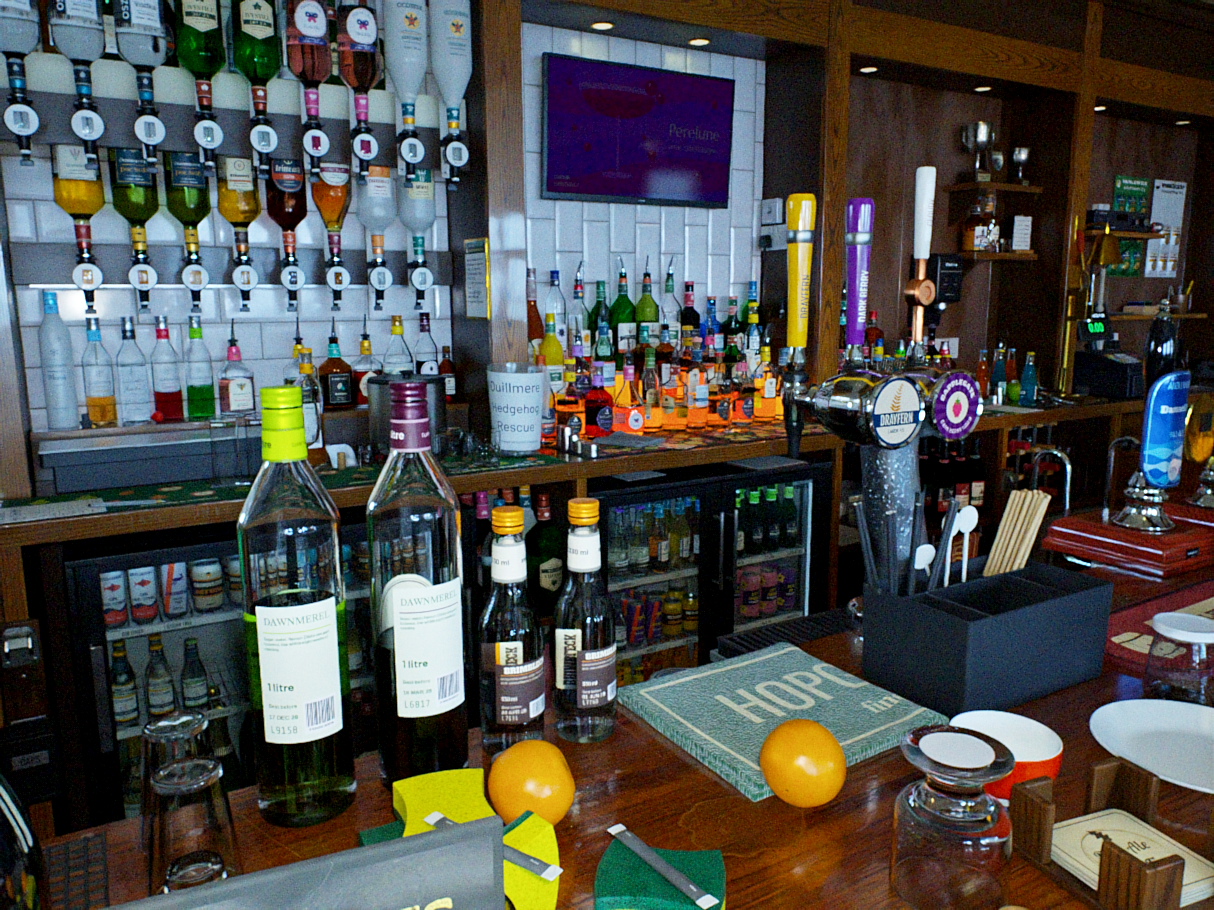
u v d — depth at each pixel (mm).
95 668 1913
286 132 2289
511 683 818
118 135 2106
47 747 1791
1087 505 3726
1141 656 1049
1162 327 1390
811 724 751
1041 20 3489
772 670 1008
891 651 968
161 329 2328
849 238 1150
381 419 2414
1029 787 687
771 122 3245
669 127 3003
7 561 1789
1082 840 680
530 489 2696
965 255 3726
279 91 2278
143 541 1998
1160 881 590
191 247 2284
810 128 3080
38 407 2269
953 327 3951
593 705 857
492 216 2464
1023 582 1030
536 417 2457
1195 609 1202
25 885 398
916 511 955
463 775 707
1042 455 1596
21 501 1965
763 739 852
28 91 2007
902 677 959
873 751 840
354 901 334
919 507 953
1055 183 3795
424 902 345
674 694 949
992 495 3393
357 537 2152
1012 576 1042
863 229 1140
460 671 779
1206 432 1596
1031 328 3951
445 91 2387
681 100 3004
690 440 2738
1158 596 1252
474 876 352
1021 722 797
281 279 2398
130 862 687
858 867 677
